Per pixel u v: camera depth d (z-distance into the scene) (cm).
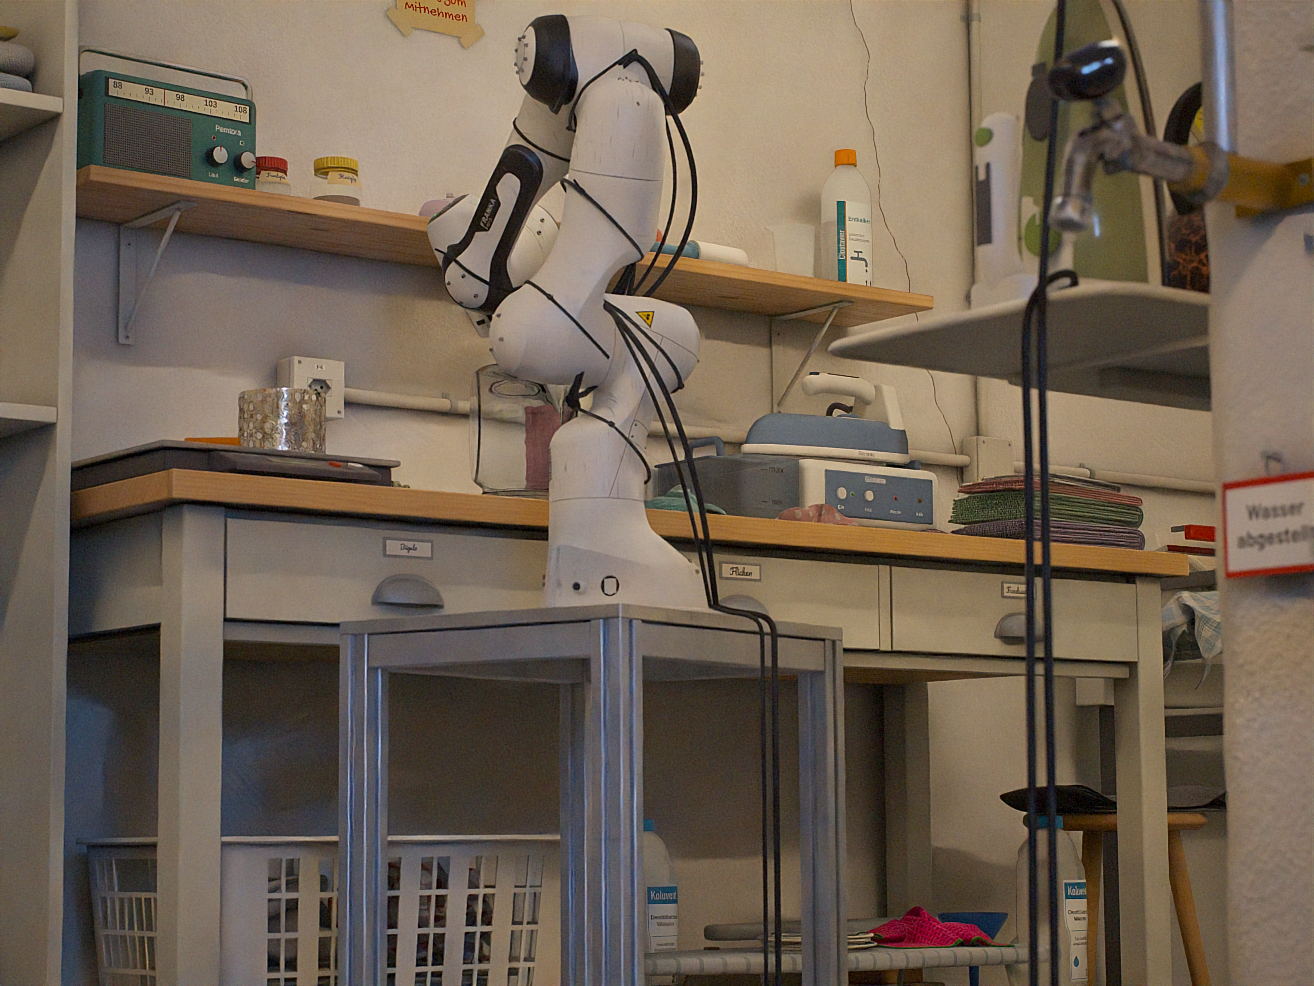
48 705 325.4
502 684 412.9
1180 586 464.2
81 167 365.0
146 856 338.4
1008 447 477.7
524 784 413.7
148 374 381.9
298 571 325.0
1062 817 437.2
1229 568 182.3
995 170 212.5
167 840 314.2
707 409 443.1
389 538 333.2
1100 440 499.2
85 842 347.4
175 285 386.0
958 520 415.2
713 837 434.9
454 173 417.1
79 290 376.7
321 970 341.3
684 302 439.9
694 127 447.0
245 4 397.6
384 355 406.1
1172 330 214.2
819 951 318.5
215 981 313.0
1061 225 170.7
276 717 388.8
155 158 368.8
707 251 425.6
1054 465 488.4
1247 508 181.5
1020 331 214.2
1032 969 195.4
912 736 452.9
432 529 339.6
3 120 336.4
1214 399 187.5
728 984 433.7
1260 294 184.2
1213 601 454.4
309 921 332.4
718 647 303.2
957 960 385.0
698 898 431.6
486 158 421.0
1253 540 180.9
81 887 367.9
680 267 414.9
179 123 371.8
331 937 334.6
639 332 318.1
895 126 475.2
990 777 474.0
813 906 319.8
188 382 385.8
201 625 316.4
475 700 409.6
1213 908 505.3
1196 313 207.3
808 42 464.6
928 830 453.0
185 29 391.1
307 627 327.3
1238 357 185.2
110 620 333.2
